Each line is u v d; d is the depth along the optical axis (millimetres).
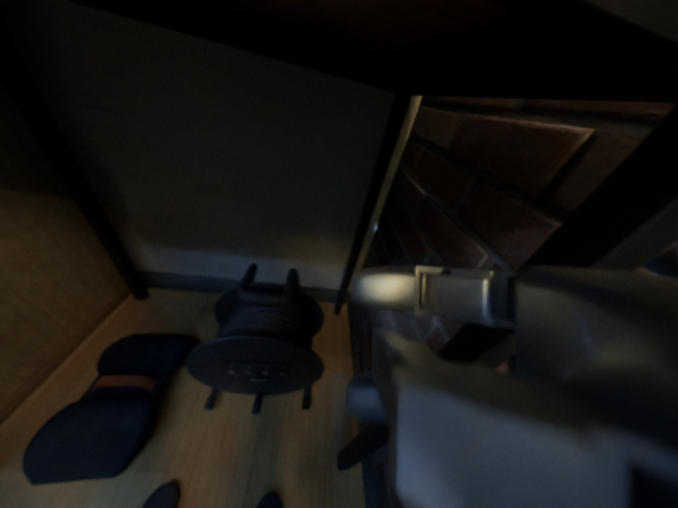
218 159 586
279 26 375
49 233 536
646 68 106
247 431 576
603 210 110
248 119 532
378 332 90
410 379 51
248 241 762
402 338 84
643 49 68
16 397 517
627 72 112
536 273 77
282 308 536
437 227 390
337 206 697
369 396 100
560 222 200
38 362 549
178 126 532
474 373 56
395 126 492
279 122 540
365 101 524
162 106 505
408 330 447
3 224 454
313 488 519
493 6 155
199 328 769
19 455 467
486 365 182
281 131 553
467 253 310
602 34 65
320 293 943
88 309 660
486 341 167
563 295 64
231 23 380
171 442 530
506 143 267
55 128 473
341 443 597
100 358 588
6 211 456
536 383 52
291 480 521
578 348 59
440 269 112
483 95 221
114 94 486
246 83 488
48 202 526
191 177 611
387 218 659
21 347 511
